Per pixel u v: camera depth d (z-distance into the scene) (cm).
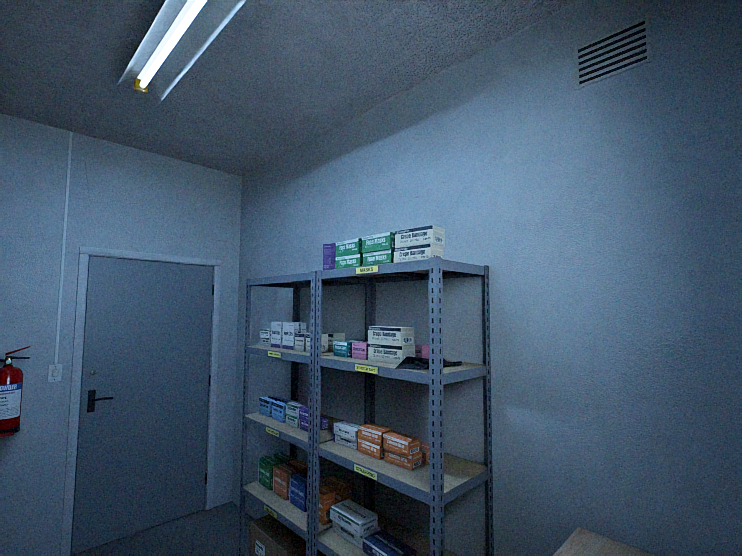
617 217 140.0
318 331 196.6
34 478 247.4
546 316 155.7
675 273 127.2
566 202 152.8
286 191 300.9
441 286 148.4
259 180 333.0
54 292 259.0
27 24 168.7
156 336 301.0
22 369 246.0
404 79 206.9
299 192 287.9
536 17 162.6
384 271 166.4
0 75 205.4
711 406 119.1
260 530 234.3
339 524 190.5
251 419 240.2
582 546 126.9
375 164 231.5
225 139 281.3
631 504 132.1
